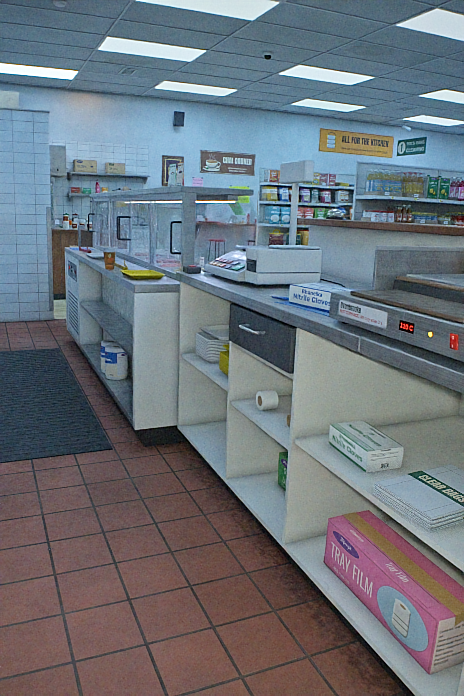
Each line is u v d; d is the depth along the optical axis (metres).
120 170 9.324
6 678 1.417
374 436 1.641
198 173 10.076
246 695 1.400
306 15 5.243
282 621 1.672
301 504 1.854
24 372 4.069
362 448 1.561
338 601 1.590
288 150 10.645
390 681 1.454
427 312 1.229
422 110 9.637
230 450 2.289
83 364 4.351
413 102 9.025
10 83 8.569
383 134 11.368
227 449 2.283
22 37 6.187
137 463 2.697
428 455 1.679
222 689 1.417
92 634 1.589
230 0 4.919
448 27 5.334
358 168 6.250
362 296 1.441
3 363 4.278
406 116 10.325
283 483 2.233
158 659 1.508
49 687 1.397
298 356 1.716
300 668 1.493
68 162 9.185
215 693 1.403
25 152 5.506
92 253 4.062
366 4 4.882
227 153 10.189
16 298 5.792
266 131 10.388
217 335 2.577
